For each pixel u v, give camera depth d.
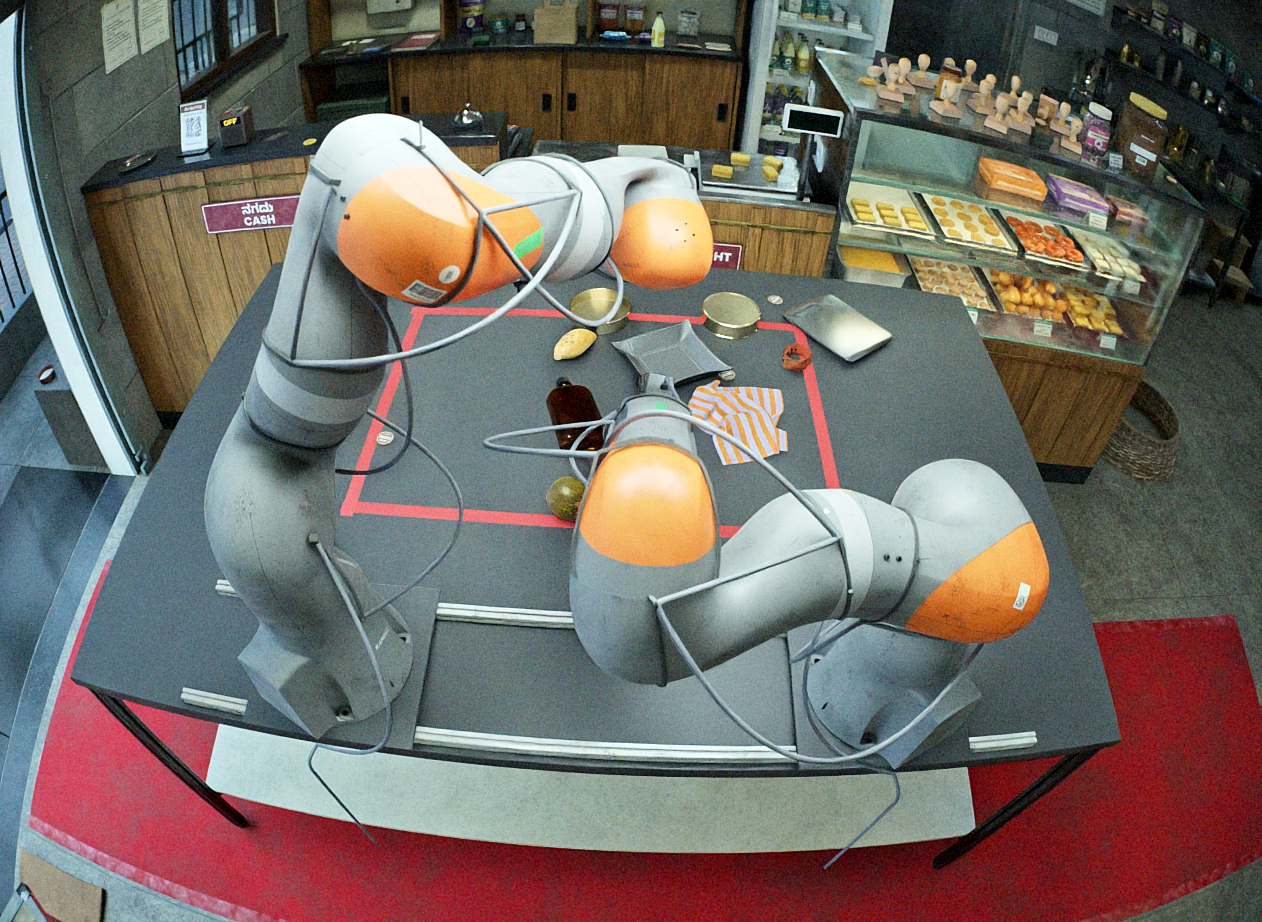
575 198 0.713
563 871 1.722
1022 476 1.514
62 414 2.270
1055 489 2.690
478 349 1.675
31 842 1.444
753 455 0.693
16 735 1.680
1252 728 1.936
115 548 2.242
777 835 1.598
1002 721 1.132
